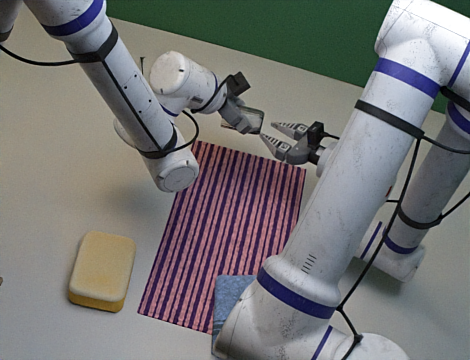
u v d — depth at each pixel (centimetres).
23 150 184.1
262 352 119.0
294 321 116.1
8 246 165.2
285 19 196.1
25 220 169.9
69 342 150.0
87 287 152.0
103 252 157.7
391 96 105.1
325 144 187.4
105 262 156.0
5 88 199.1
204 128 190.0
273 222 169.8
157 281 159.1
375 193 110.0
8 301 156.1
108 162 181.7
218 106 151.5
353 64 198.1
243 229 168.4
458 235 168.8
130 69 119.2
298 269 116.3
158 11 212.1
